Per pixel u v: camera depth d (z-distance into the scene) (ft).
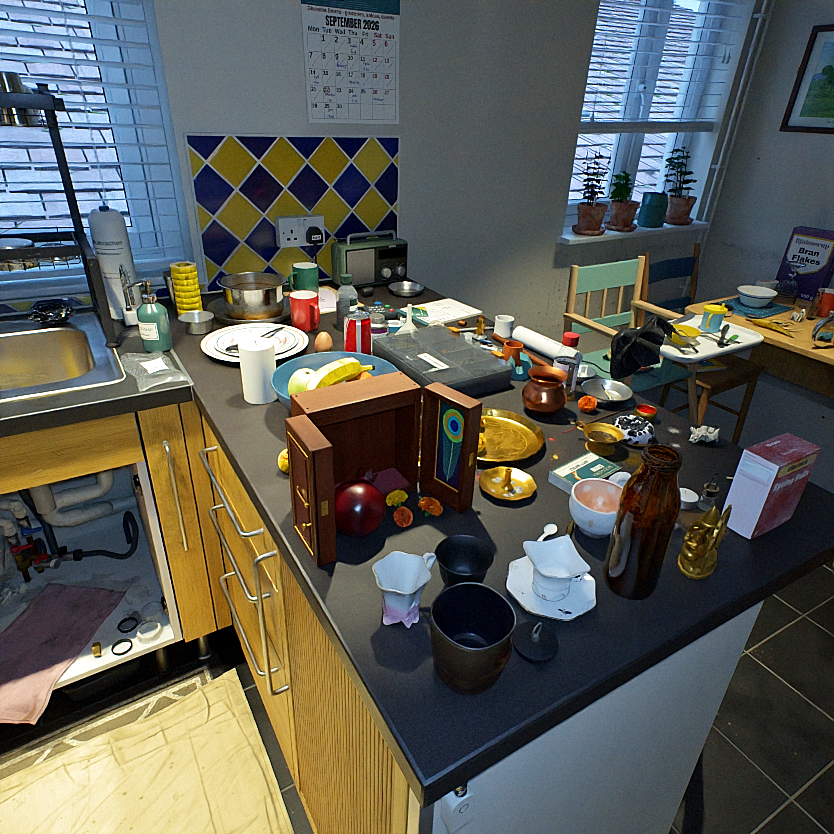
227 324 5.173
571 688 2.129
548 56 6.756
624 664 2.232
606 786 2.933
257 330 4.919
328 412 2.633
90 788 4.622
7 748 4.908
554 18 6.597
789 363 8.885
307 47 5.425
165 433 4.219
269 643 3.852
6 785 4.623
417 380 4.111
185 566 4.793
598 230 8.118
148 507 4.473
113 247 4.874
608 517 2.690
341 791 2.985
